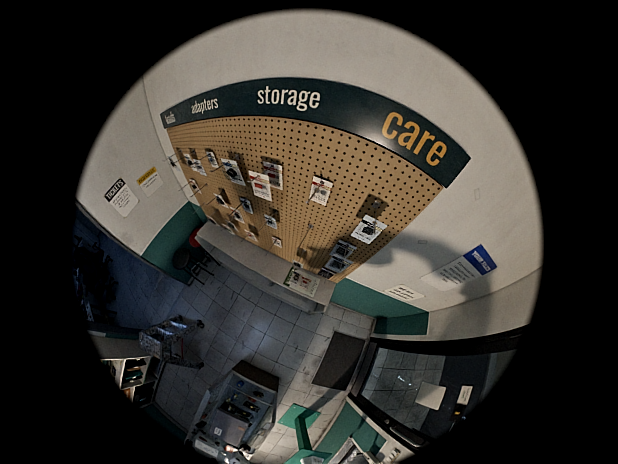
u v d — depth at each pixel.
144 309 1.086
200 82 0.178
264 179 0.398
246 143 0.395
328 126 0.275
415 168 0.257
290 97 0.220
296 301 1.339
